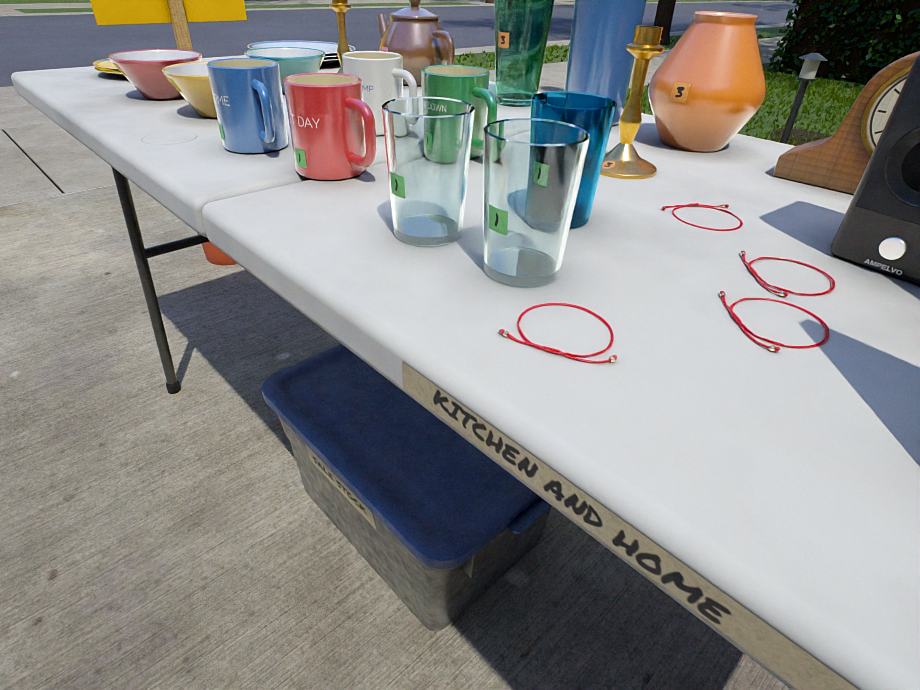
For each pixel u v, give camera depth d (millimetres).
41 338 1584
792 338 360
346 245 455
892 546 230
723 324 372
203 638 903
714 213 546
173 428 1302
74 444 1249
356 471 842
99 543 1042
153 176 598
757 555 224
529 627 938
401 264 429
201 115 794
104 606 942
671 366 330
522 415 291
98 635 901
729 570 222
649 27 585
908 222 417
